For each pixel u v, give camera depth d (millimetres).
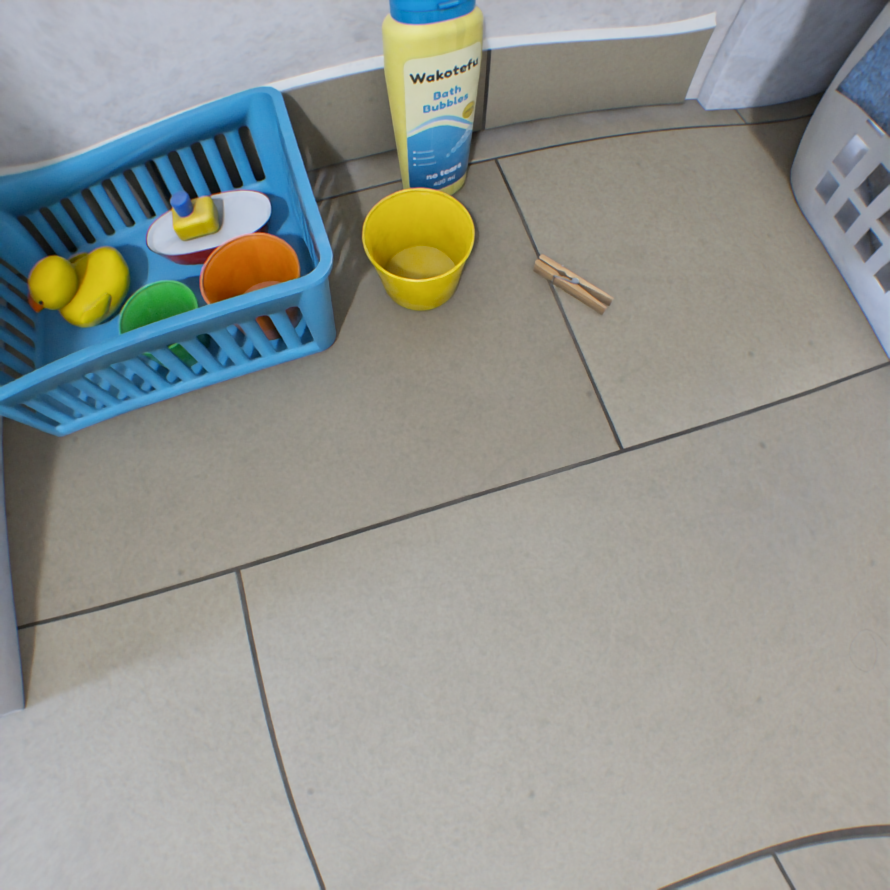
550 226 486
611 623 381
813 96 555
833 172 429
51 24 330
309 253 447
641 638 377
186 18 337
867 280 439
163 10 331
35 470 416
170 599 386
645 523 403
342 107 450
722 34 472
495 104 493
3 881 330
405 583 389
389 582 389
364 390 437
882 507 404
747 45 470
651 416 429
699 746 353
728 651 374
